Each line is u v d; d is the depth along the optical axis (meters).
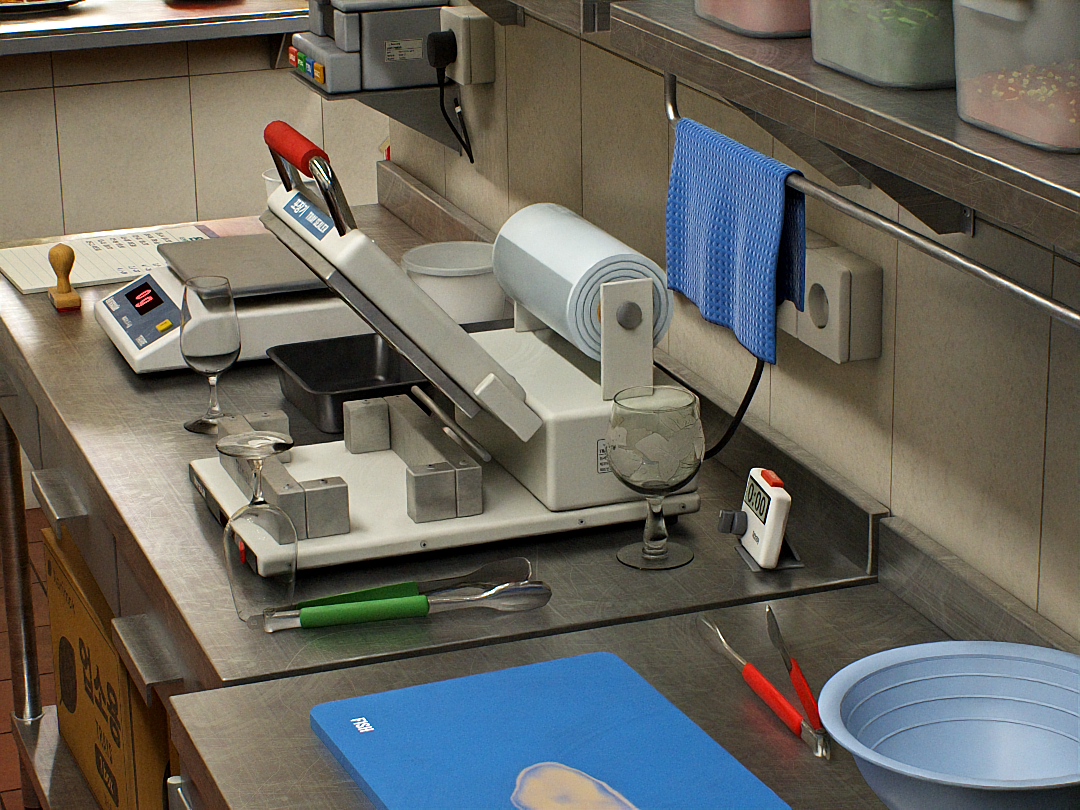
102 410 2.769
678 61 1.883
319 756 1.964
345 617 2.195
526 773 1.904
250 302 2.915
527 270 2.443
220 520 2.402
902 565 2.222
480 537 2.342
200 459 2.523
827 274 2.244
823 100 1.665
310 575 2.312
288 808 1.884
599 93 2.824
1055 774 1.878
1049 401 1.998
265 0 4.771
